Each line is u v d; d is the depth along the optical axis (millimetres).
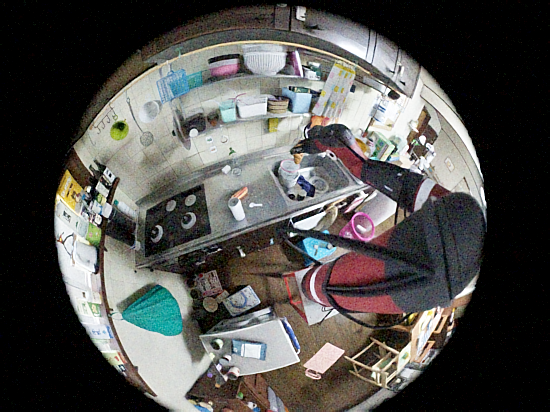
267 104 536
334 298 178
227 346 613
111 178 435
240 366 535
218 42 146
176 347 546
